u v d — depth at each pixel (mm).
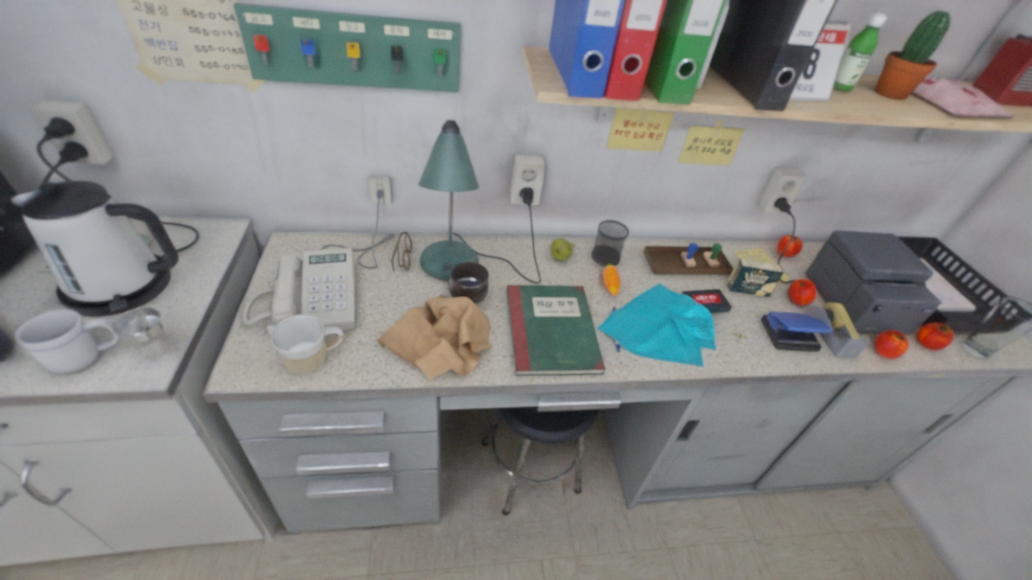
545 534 1523
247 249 1229
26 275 1017
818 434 1419
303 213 1252
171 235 1158
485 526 1519
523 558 1464
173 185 1157
